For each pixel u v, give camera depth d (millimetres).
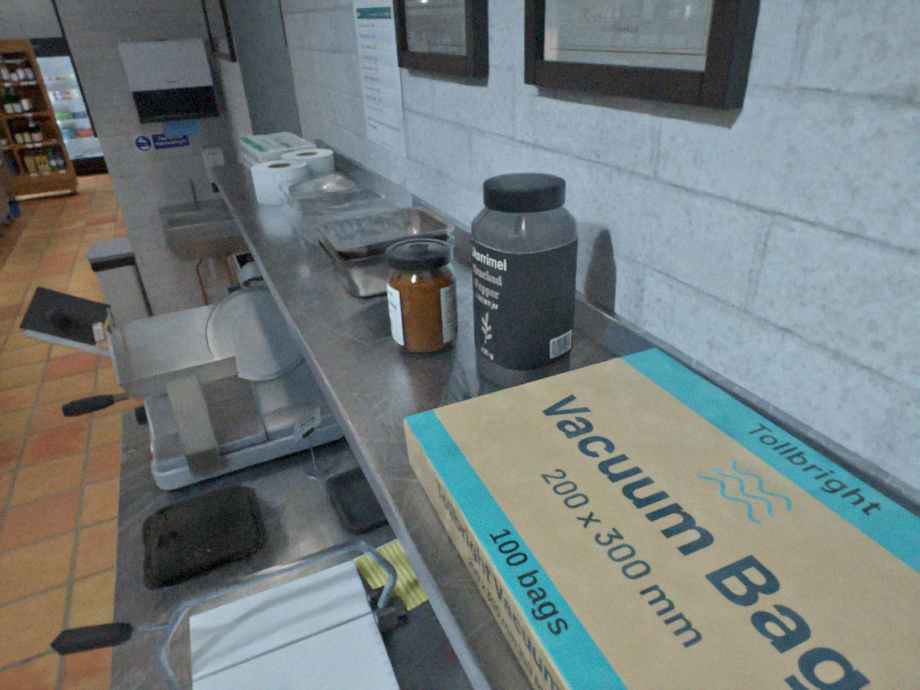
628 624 275
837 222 361
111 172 3433
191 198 3667
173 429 1457
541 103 609
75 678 1973
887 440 365
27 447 3099
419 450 401
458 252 843
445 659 1014
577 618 279
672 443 388
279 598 1101
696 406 422
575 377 463
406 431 425
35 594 2280
